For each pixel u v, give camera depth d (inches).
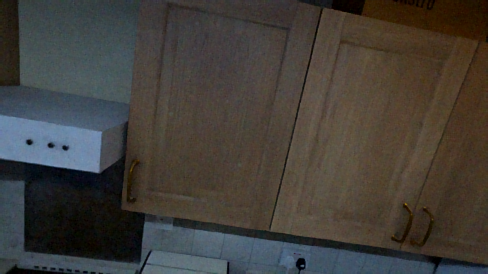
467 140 30.20
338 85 27.93
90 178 42.17
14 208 43.00
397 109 28.73
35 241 44.45
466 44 27.30
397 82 28.00
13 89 34.04
